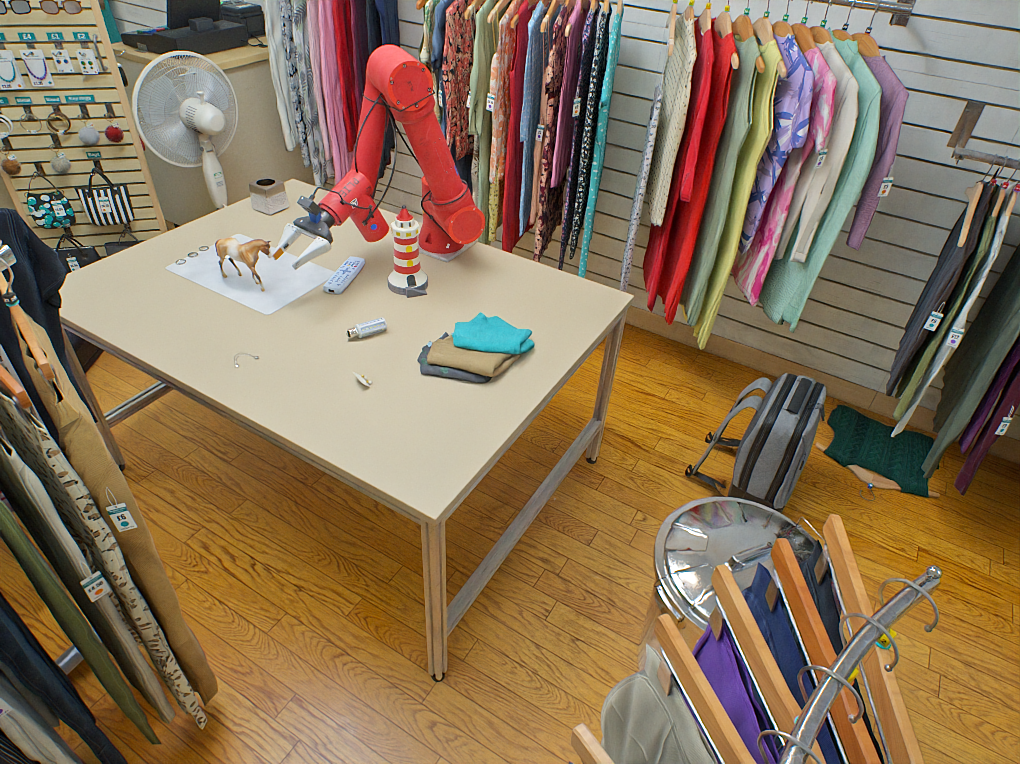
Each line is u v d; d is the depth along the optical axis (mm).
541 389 1605
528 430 2508
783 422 1974
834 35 1871
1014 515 2312
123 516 1065
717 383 2796
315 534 2084
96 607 1075
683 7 2288
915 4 1963
